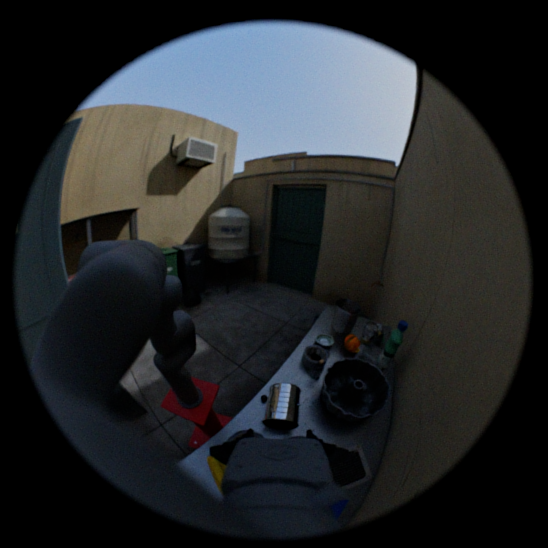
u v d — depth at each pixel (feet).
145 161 5.136
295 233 9.677
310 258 9.695
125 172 4.482
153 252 0.489
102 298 0.214
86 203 3.242
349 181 6.771
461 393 0.319
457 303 0.805
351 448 0.819
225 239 9.009
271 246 10.950
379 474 0.425
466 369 0.394
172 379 1.299
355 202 6.995
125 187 4.881
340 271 8.566
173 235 8.475
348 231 7.693
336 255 8.449
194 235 9.791
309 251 9.622
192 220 9.290
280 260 10.966
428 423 0.465
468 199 0.557
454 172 0.672
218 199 10.437
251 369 4.835
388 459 0.536
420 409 0.700
